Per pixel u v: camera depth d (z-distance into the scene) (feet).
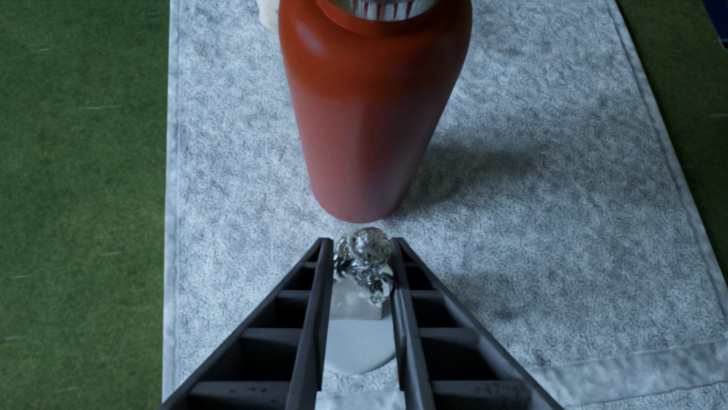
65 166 0.983
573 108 1.095
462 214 0.986
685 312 0.940
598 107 1.100
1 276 0.897
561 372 0.885
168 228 0.938
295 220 0.959
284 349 0.260
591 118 1.089
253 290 0.905
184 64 1.074
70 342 0.864
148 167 0.994
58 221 0.941
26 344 0.858
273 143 1.017
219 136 1.015
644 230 0.998
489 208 0.994
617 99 1.112
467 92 1.093
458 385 0.216
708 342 0.922
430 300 0.303
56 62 1.070
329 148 0.575
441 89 0.462
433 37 0.408
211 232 0.940
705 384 0.893
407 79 0.419
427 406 0.202
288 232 0.950
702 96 1.145
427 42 0.406
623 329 0.921
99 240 0.933
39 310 0.880
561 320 0.920
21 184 0.964
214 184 0.976
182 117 1.026
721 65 1.183
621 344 0.910
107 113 1.032
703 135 1.106
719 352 0.916
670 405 0.876
